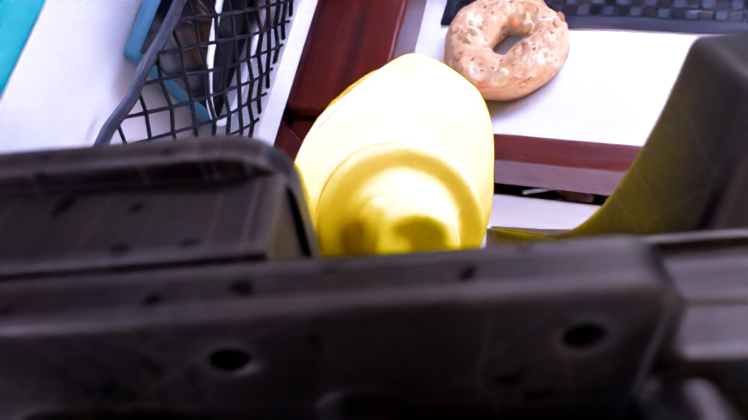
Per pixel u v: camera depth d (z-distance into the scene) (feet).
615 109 1.281
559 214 1.351
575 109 1.308
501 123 1.348
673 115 0.174
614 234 0.229
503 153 1.203
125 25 0.837
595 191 1.259
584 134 1.282
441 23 1.484
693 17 1.293
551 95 1.337
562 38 1.282
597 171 1.153
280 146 1.272
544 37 1.279
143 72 0.696
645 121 1.252
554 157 1.168
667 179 0.182
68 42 0.751
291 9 1.029
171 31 0.724
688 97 0.164
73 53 0.760
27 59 0.700
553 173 1.215
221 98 0.989
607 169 1.138
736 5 1.274
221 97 0.988
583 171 1.169
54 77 0.738
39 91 0.720
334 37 1.392
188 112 0.994
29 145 0.717
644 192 0.199
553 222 1.348
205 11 0.919
